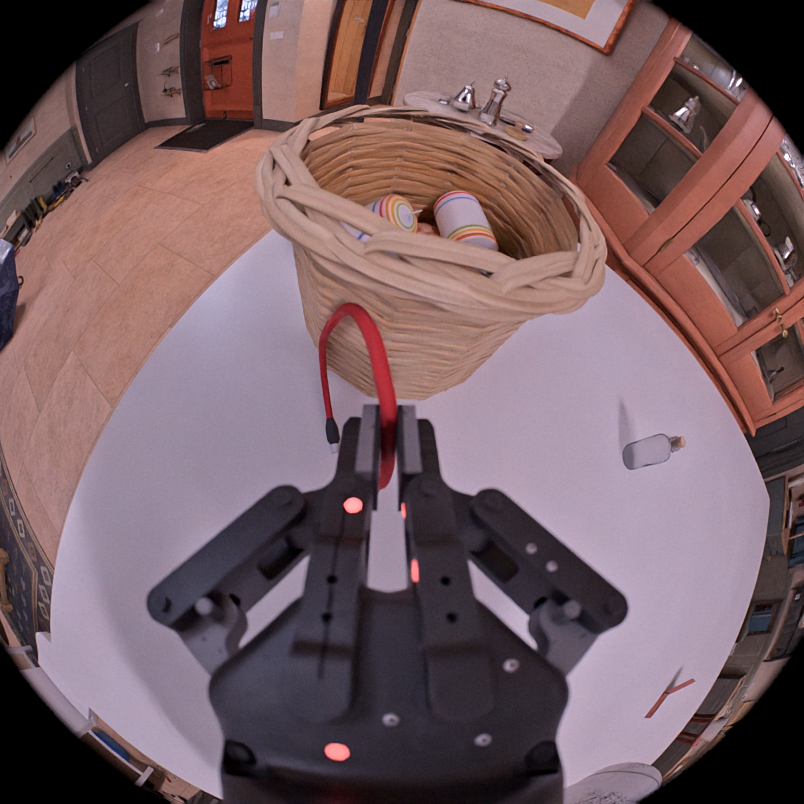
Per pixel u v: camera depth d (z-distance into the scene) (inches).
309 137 70.07
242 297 12.72
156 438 9.95
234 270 13.12
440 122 8.12
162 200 52.90
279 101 58.53
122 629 6.33
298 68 46.20
